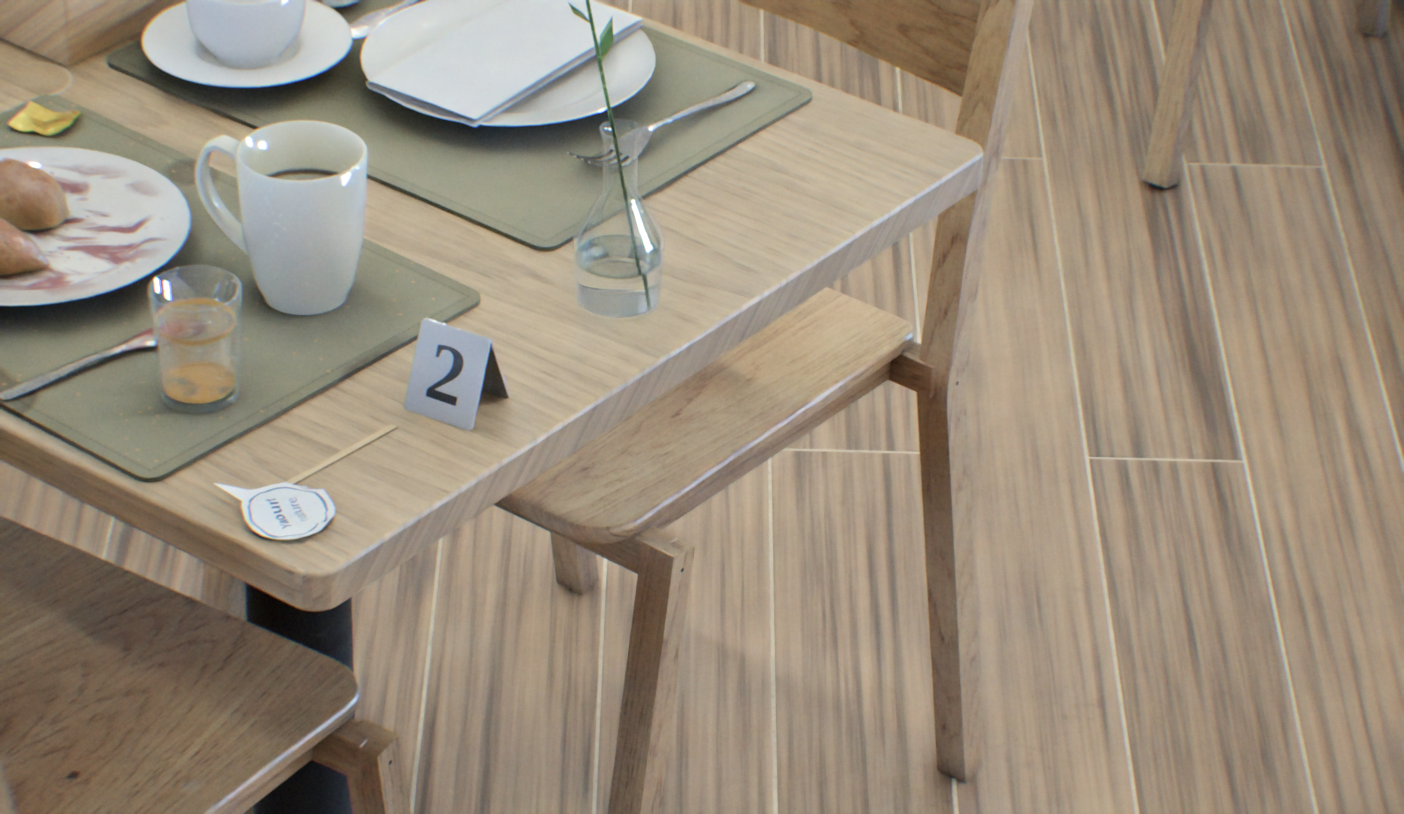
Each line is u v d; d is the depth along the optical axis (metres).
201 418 2.470
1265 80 4.538
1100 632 3.609
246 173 2.524
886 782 3.412
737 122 2.819
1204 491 3.811
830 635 3.593
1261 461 3.859
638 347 2.563
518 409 2.496
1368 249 4.216
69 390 2.493
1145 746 3.466
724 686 3.522
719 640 3.581
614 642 3.574
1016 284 4.133
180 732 2.683
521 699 3.497
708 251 2.671
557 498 2.937
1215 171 4.352
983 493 3.797
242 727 2.689
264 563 2.355
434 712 3.478
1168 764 3.445
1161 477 3.830
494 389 2.505
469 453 2.452
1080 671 3.557
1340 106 4.489
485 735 3.452
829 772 3.421
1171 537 3.743
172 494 2.404
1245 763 3.449
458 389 2.473
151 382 2.504
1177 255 4.193
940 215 3.085
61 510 3.727
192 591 3.622
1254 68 4.562
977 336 4.042
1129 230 4.236
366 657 3.544
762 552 3.702
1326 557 3.722
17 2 2.873
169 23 2.884
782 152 2.791
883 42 3.118
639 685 2.956
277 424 2.473
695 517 3.748
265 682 2.733
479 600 3.623
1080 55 4.577
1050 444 3.874
